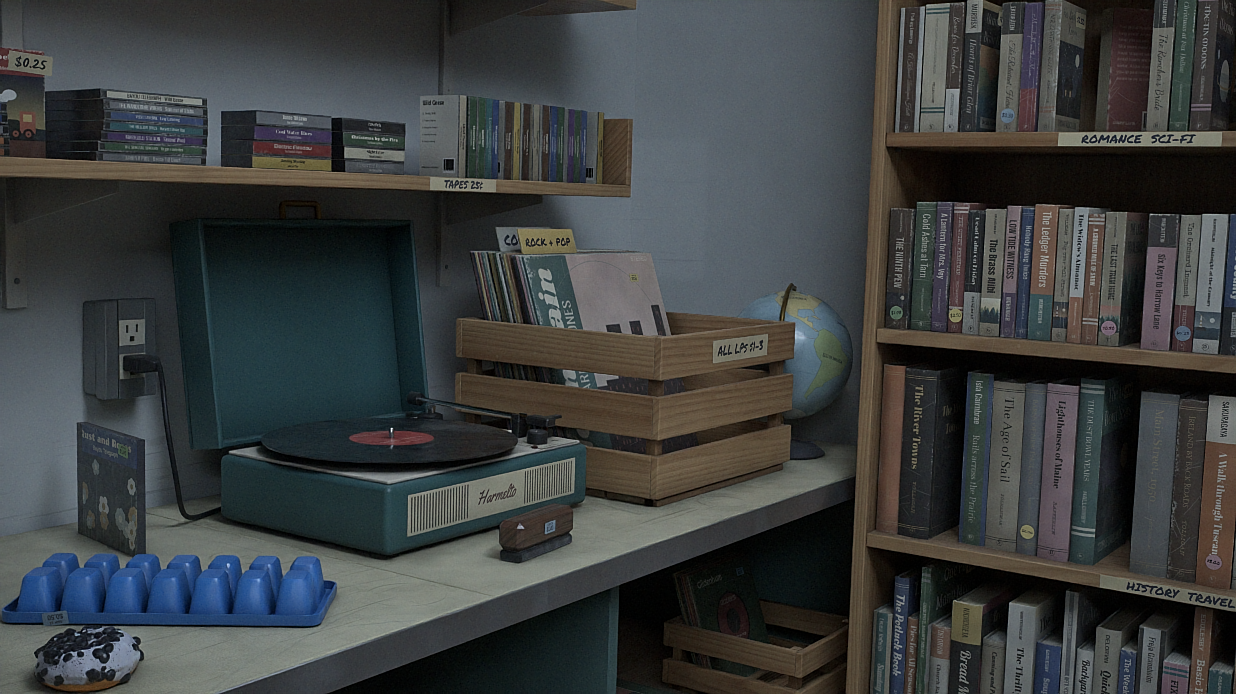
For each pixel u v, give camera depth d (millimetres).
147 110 1419
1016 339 1822
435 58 2044
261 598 1239
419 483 1490
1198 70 1693
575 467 1723
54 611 1234
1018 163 2075
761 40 2326
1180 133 1678
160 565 1421
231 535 1553
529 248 1926
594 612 1583
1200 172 1931
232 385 1679
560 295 1912
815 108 2278
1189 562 1735
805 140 2293
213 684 1084
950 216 1877
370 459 1503
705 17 2384
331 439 1618
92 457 1506
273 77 1796
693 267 2433
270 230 1741
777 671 2040
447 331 2117
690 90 2412
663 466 1752
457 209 2062
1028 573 1824
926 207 1901
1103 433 1798
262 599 1239
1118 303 1756
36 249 1540
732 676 2086
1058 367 2062
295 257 1772
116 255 1625
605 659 1579
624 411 1764
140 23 1625
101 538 1501
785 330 1994
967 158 2119
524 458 1641
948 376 1937
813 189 2291
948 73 1862
